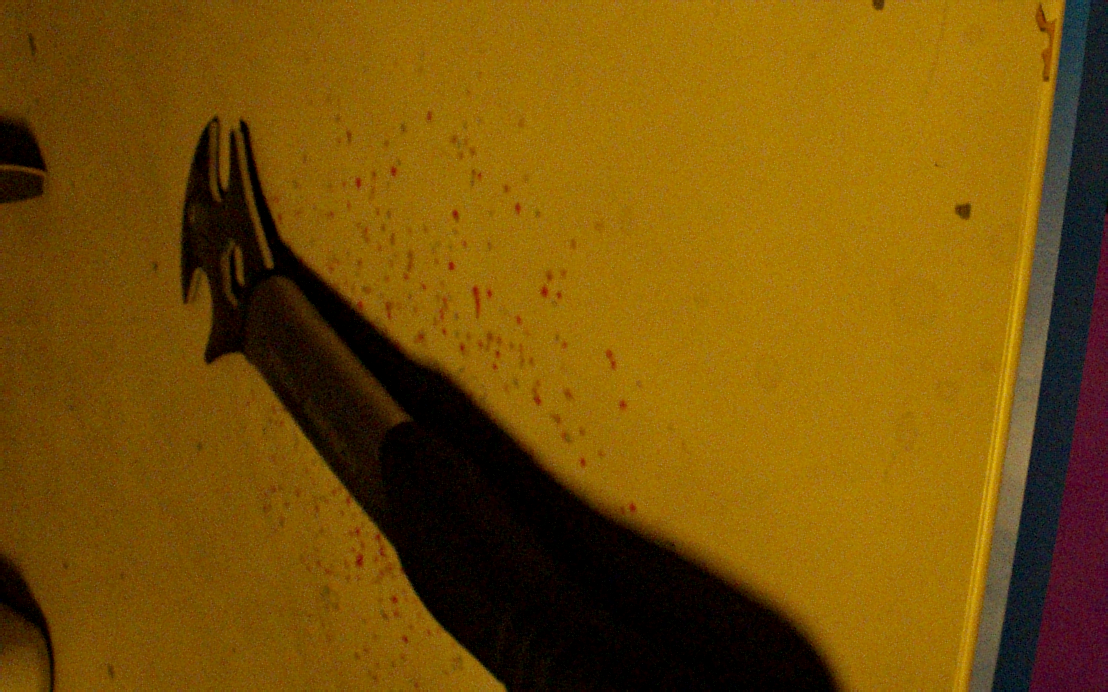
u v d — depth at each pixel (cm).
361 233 22.6
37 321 34.2
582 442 19.2
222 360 26.2
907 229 16.2
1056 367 16.0
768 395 17.2
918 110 16.1
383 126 22.3
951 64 15.9
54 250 33.3
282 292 22.6
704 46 18.0
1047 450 16.2
